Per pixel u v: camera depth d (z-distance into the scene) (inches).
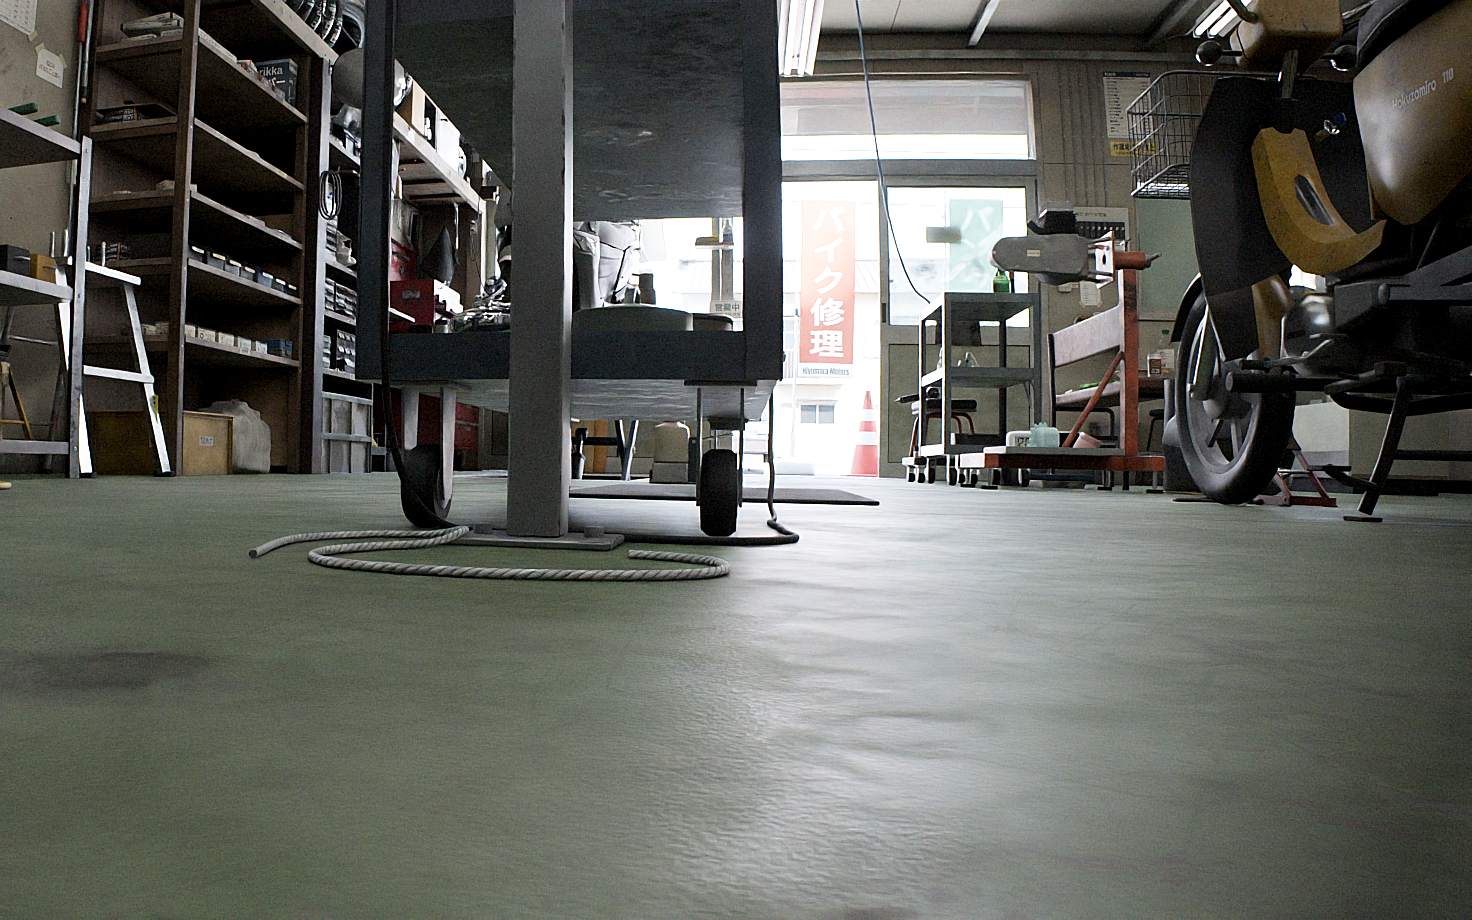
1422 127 44.61
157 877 5.57
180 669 11.32
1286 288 68.87
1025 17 214.97
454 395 37.69
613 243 191.60
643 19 34.03
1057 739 8.45
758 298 31.87
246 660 11.97
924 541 33.15
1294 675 10.61
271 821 6.59
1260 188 66.20
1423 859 5.17
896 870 5.72
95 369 104.66
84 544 26.70
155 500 54.20
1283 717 8.74
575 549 28.39
